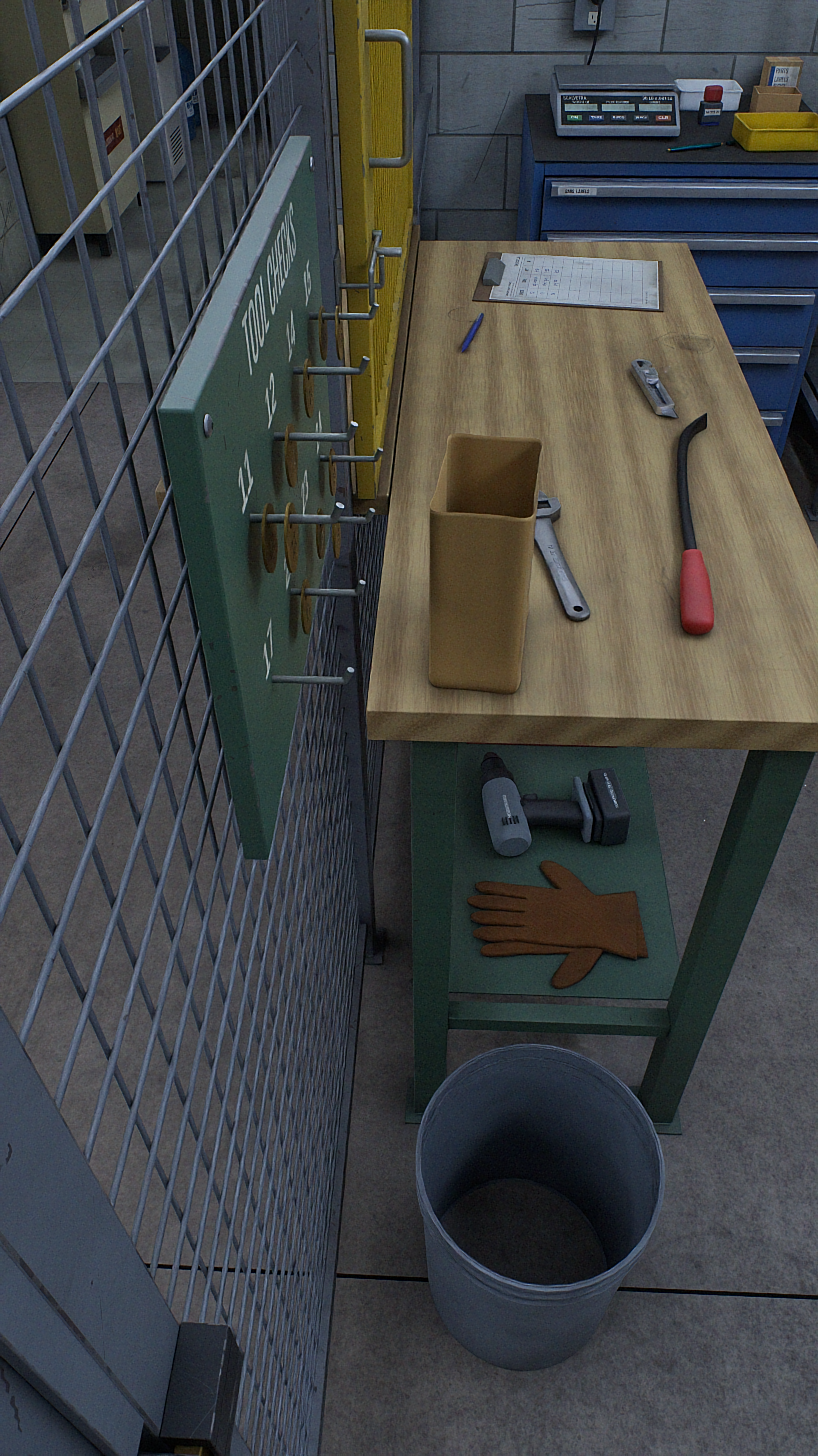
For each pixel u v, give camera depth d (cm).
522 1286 111.5
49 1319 33.8
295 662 71.6
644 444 134.1
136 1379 43.6
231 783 58.2
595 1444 133.9
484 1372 140.1
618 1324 144.2
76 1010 181.3
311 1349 126.0
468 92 284.3
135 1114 49.8
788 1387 138.3
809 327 261.7
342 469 117.7
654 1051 156.0
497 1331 127.8
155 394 50.4
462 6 270.3
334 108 288.7
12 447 328.2
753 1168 159.9
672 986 149.5
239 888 200.3
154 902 52.7
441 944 131.7
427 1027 146.7
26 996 183.4
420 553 116.6
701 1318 144.6
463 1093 135.0
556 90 253.3
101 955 44.6
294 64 89.6
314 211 74.8
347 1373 140.2
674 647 104.0
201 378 44.2
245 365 52.1
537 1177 157.3
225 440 48.1
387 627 106.9
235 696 53.4
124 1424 42.4
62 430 336.0
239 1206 156.6
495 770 172.7
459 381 147.9
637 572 113.5
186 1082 171.3
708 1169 159.8
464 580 90.6
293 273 66.2
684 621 104.7
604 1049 174.8
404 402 143.4
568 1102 139.5
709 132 253.2
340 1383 139.3
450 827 115.3
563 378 148.3
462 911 159.5
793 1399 137.3
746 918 124.6
